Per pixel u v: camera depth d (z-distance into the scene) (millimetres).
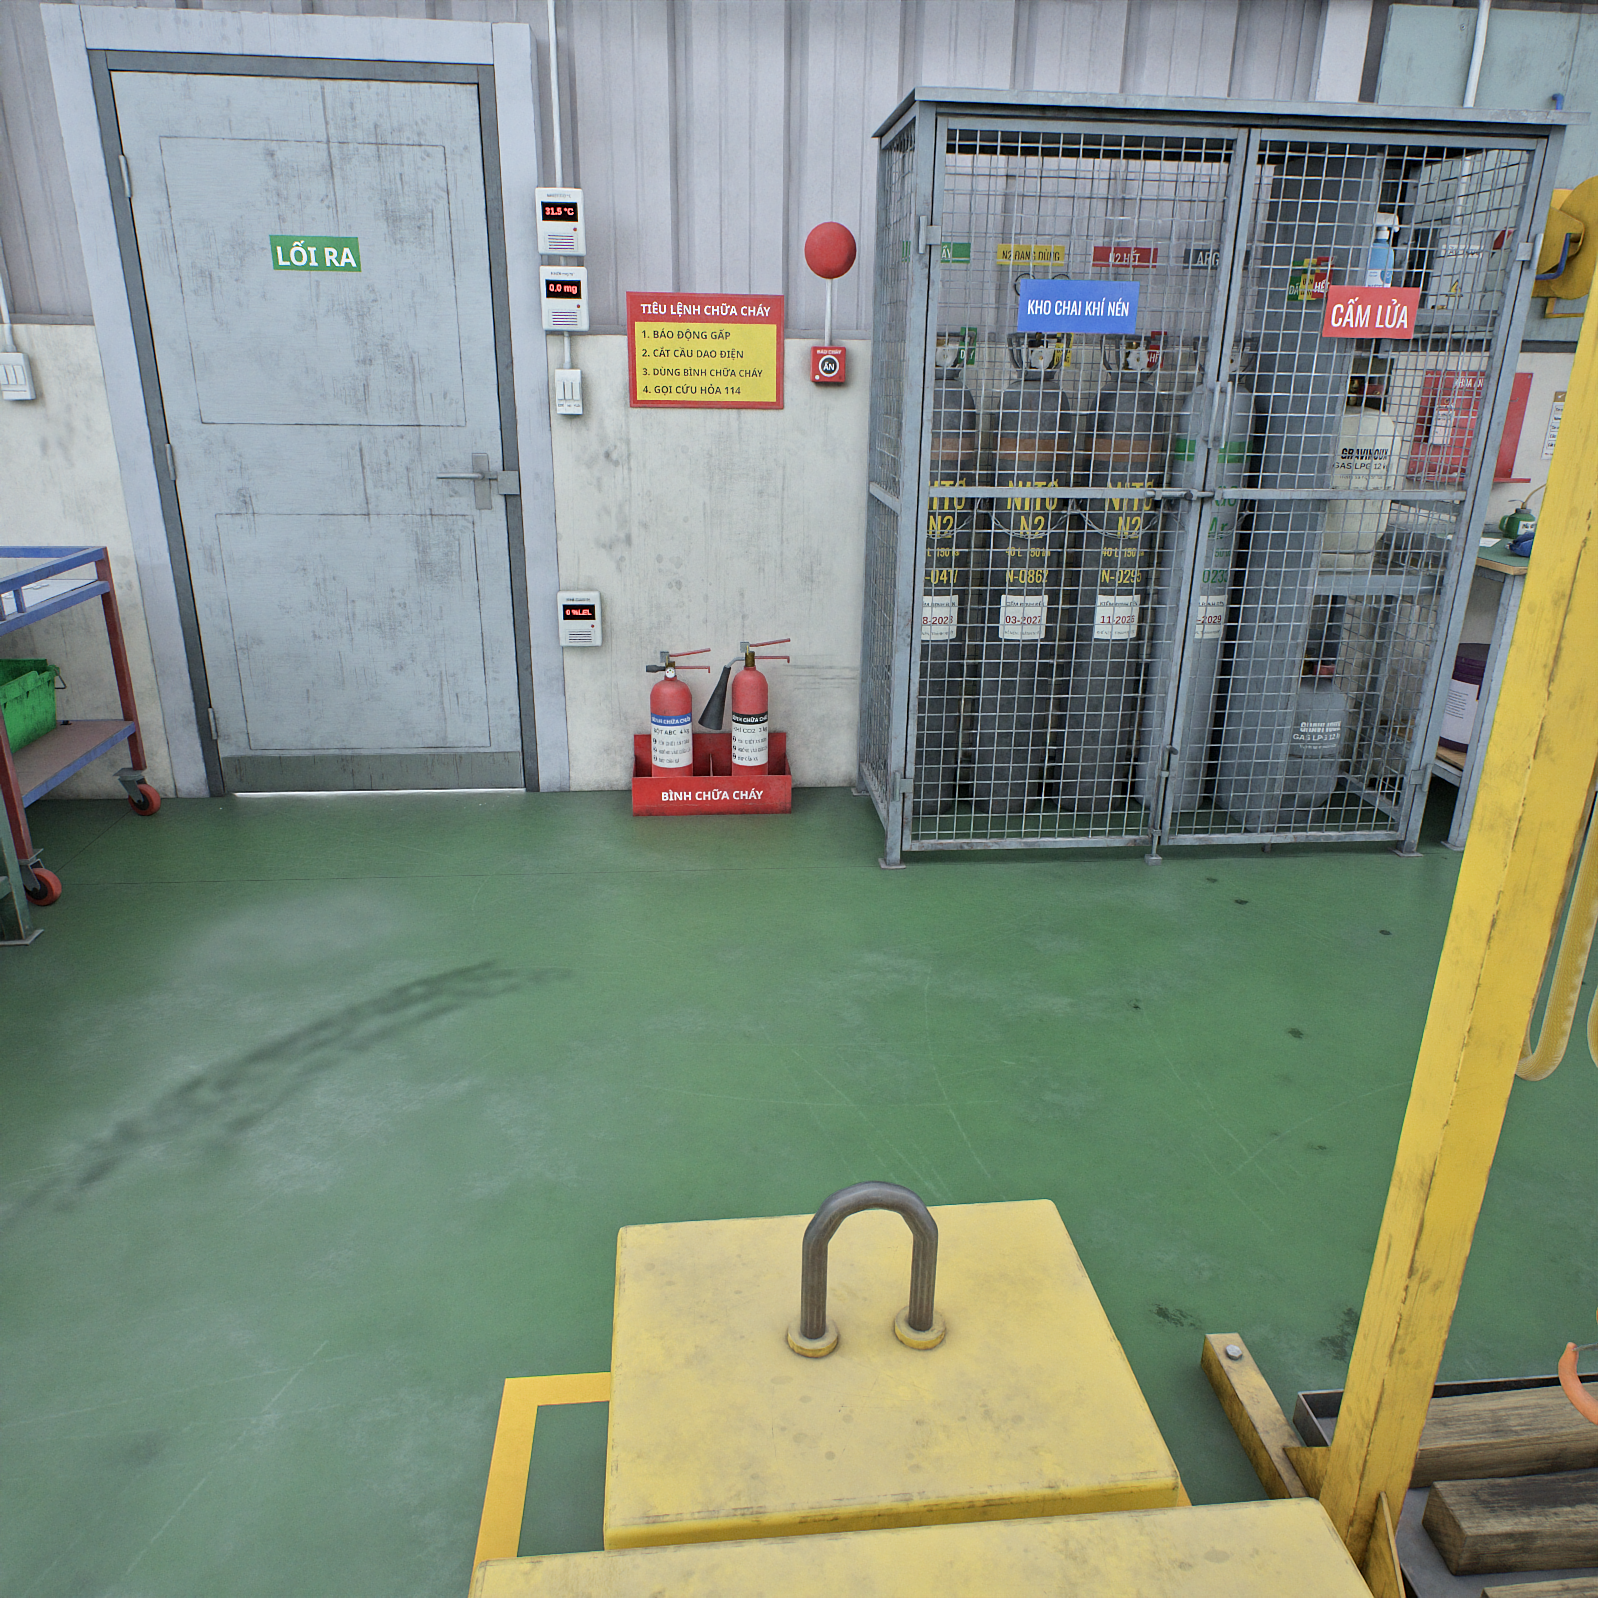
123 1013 2616
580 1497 1532
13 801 2986
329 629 3719
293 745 3833
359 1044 2516
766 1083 2406
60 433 3456
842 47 3453
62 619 3634
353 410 3509
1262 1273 1928
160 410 3460
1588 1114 2353
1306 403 3309
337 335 3436
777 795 3792
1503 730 1070
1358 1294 1888
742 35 3418
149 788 3677
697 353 3539
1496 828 1081
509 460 3598
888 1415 1226
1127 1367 1291
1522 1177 2167
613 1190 2092
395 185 3320
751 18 3409
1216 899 3263
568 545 3700
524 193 3354
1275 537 3496
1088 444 3527
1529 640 1035
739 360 3557
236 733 3805
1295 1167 2183
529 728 3888
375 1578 1427
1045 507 3488
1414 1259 1219
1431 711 3423
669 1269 1415
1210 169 3656
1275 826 3510
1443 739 3823
